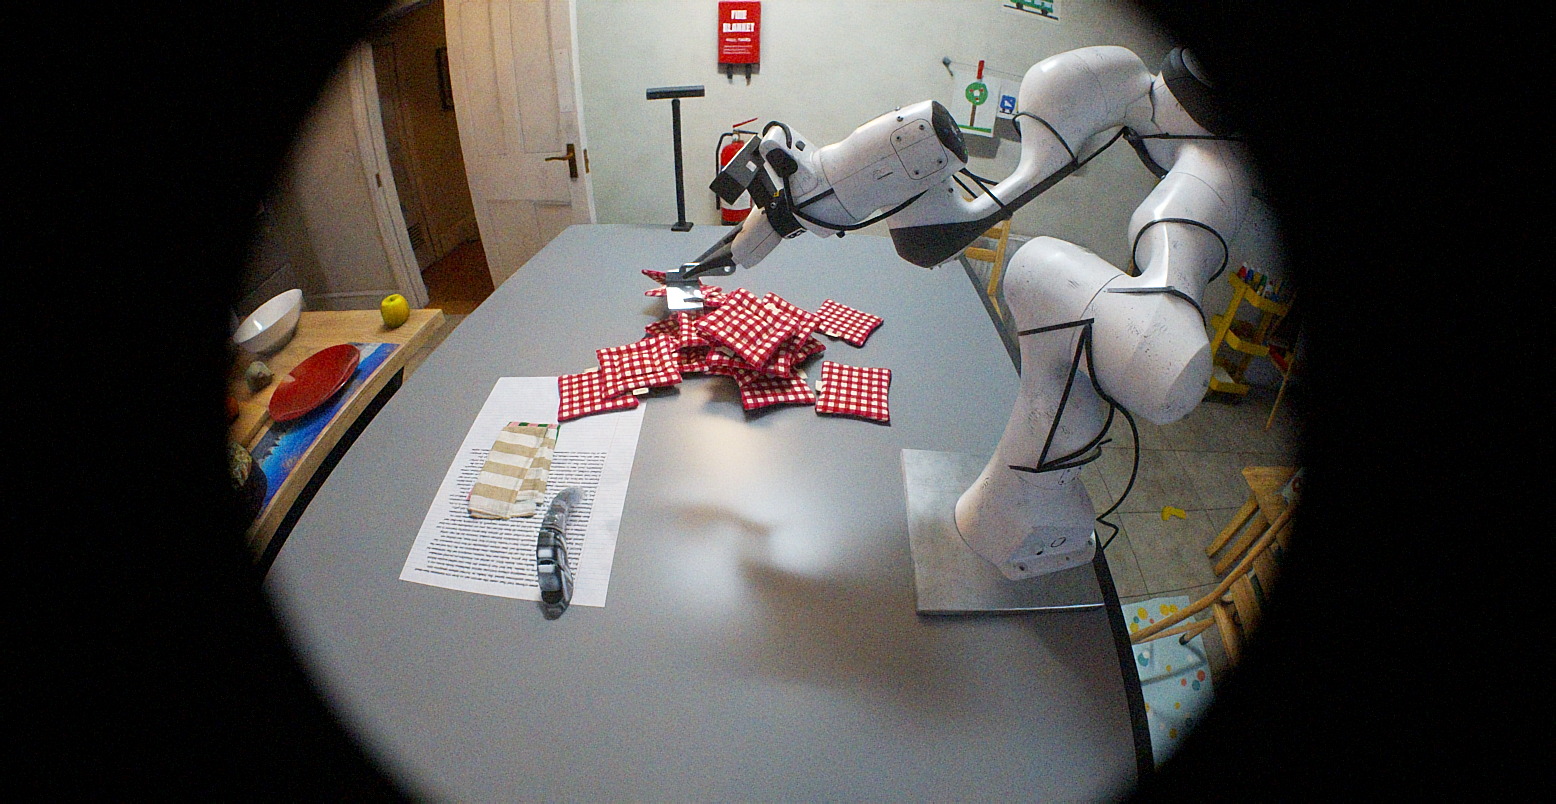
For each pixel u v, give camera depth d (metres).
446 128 3.230
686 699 0.455
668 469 0.715
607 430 0.774
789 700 0.459
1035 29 1.514
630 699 0.450
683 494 0.679
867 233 2.272
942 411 0.830
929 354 0.966
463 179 3.648
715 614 0.538
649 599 0.549
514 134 1.849
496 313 1.075
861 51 1.721
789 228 0.500
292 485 0.583
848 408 0.809
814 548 0.615
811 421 0.804
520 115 1.784
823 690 0.467
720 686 0.469
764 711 0.448
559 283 1.191
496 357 0.931
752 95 1.895
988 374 0.919
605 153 2.106
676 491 0.683
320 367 0.812
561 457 0.724
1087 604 0.512
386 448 0.712
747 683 0.473
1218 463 1.846
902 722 0.435
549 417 0.794
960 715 0.435
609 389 0.817
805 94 1.873
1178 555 1.464
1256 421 2.105
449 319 2.736
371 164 2.101
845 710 0.449
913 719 0.436
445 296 2.992
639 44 1.759
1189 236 0.334
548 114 1.744
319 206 2.266
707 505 0.665
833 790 0.379
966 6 1.515
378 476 0.661
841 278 1.223
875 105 1.871
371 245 2.475
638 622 0.524
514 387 0.855
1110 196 1.939
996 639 0.504
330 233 2.409
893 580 0.576
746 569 0.588
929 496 0.663
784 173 0.438
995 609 0.522
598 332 1.005
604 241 1.412
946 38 1.627
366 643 0.439
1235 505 1.621
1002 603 0.527
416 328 0.951
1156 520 1.613
